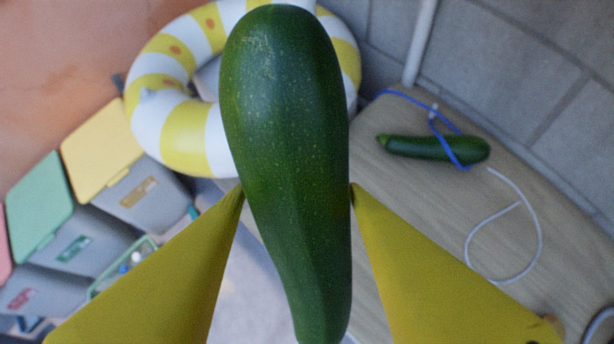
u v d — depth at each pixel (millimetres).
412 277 72
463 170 461
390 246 86
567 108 339
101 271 1056
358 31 602
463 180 452
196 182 1383
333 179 109
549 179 439
